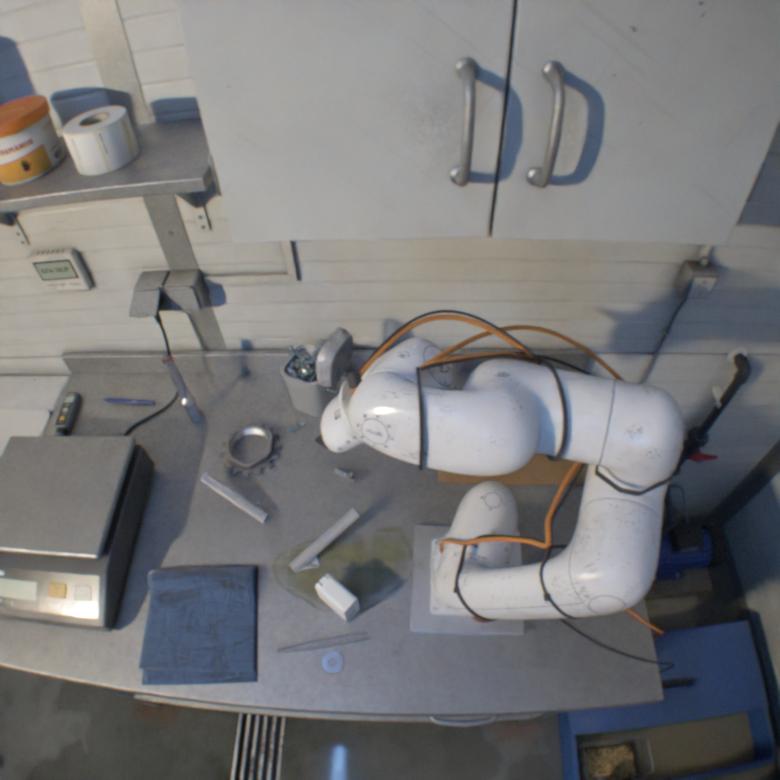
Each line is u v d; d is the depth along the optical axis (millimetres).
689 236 563
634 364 1133
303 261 956
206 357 1139
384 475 987
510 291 990
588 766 1213
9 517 821
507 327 515
